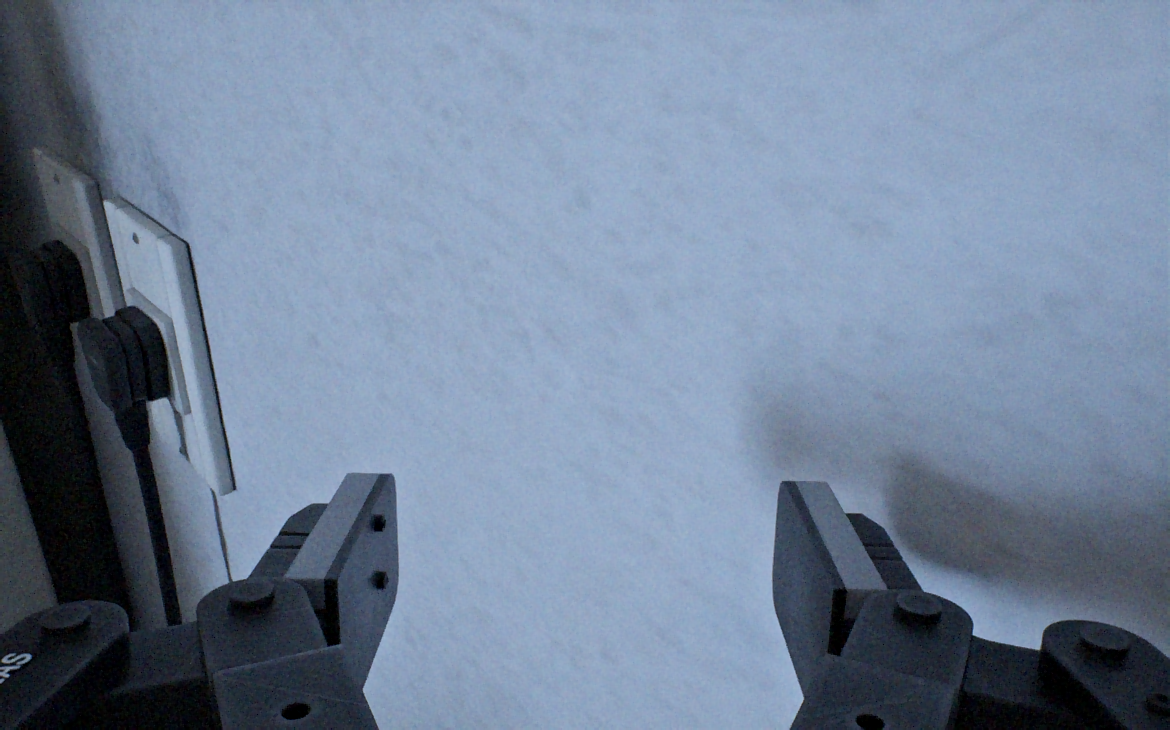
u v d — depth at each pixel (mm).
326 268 306
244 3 292
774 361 179
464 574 301
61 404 696
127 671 111
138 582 689
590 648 259
